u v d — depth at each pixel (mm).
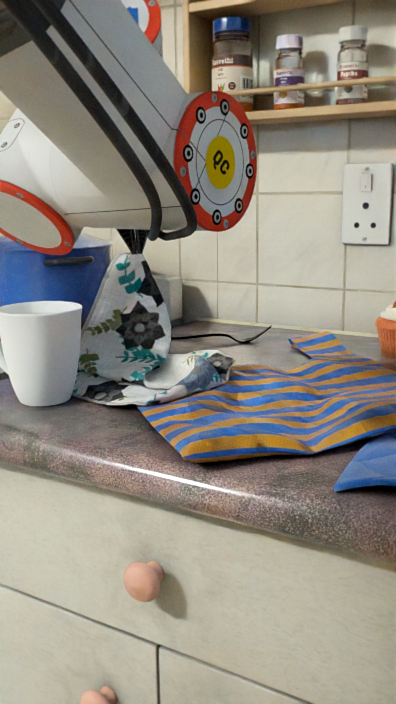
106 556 674
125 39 345
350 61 958
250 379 798
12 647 779
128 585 626
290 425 663
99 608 693
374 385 804
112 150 373
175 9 1154
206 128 394
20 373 735
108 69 341
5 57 322
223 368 803
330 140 1062
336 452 610
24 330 716
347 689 562
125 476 604
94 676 717
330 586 552
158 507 628
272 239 1144
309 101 1067
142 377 770
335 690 569
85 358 816
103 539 672
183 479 576
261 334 1043
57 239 482
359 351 987
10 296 1046
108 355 820
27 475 710
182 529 618
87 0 322
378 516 497
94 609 698
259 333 1064
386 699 546
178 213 399
